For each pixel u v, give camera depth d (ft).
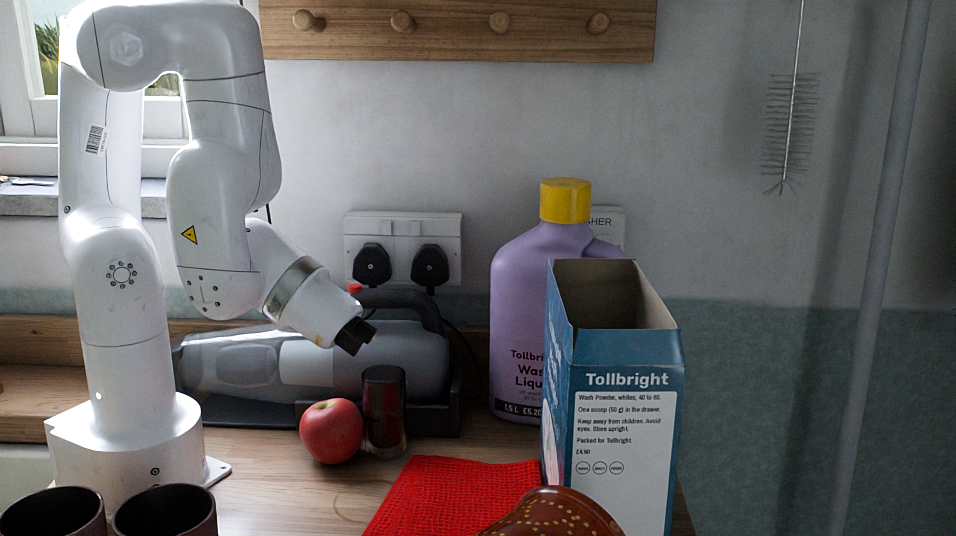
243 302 2.601
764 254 3.419
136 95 2.766
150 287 2.544
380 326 3.208
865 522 3.800
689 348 3.571
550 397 2.563
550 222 3.015
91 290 2.462
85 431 2.677
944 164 3.262
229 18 2.440
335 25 3.158
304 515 2.668
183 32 2.387
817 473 3.732
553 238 2.998
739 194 3.345
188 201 2.456
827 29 3.125
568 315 2.783
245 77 2.499
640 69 3.210
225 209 2.469
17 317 3.639
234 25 2.447
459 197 3.412
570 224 2.995
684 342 3.563
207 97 2.483
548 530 1.972
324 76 3.284
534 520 2.006
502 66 3.235
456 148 3.348
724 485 3.777
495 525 2.021
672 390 2.190
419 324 3.233
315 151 3.383
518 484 2.772
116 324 2.509
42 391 3.468
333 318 2.676
